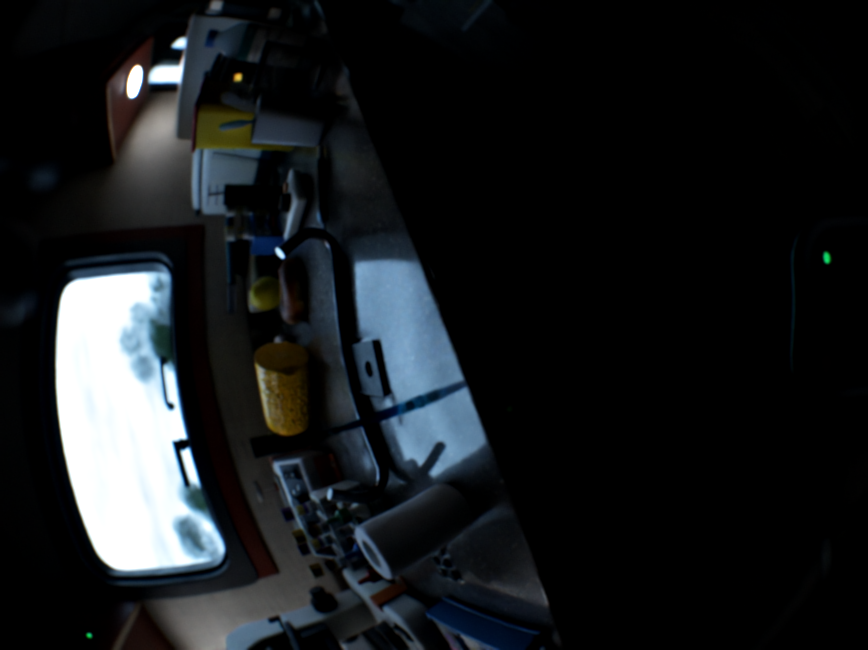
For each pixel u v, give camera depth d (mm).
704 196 549
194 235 638
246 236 428
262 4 403
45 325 268
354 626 260
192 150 322
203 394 508
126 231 500
